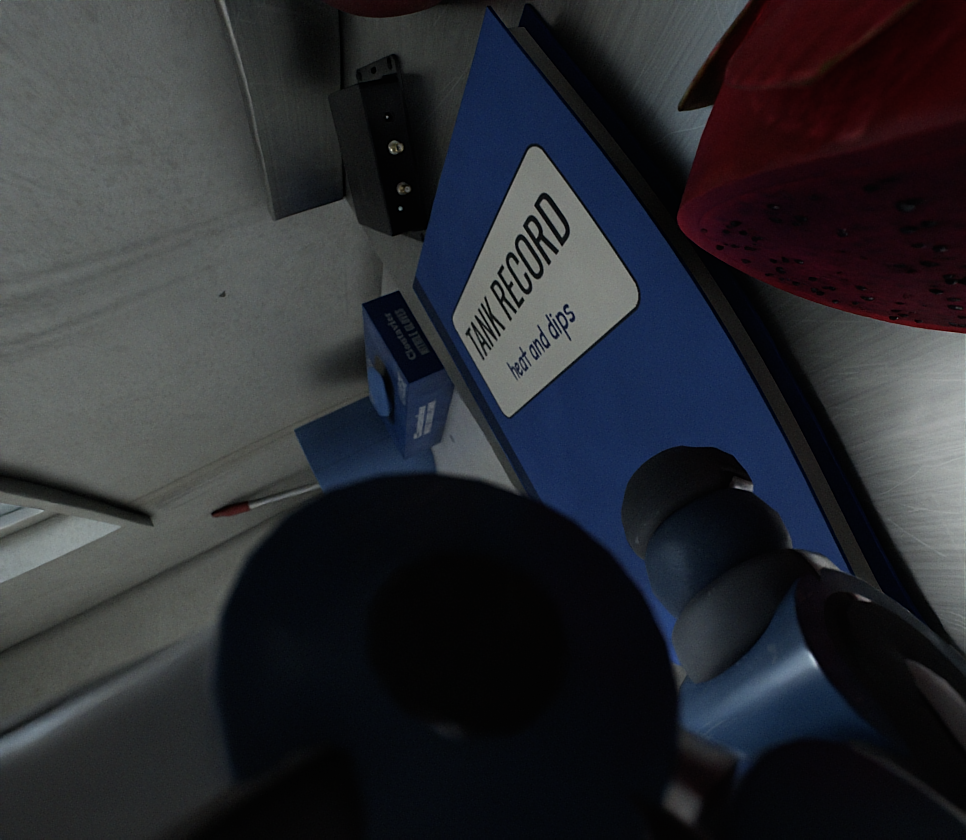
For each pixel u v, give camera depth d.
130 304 0.451
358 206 0.341
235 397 0.772
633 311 0.161
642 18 0.121
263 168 0.365
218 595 1.574
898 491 0.118
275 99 0.312
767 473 0.138
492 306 0.250
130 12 0.254
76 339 0.446
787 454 0.128
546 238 0.184
